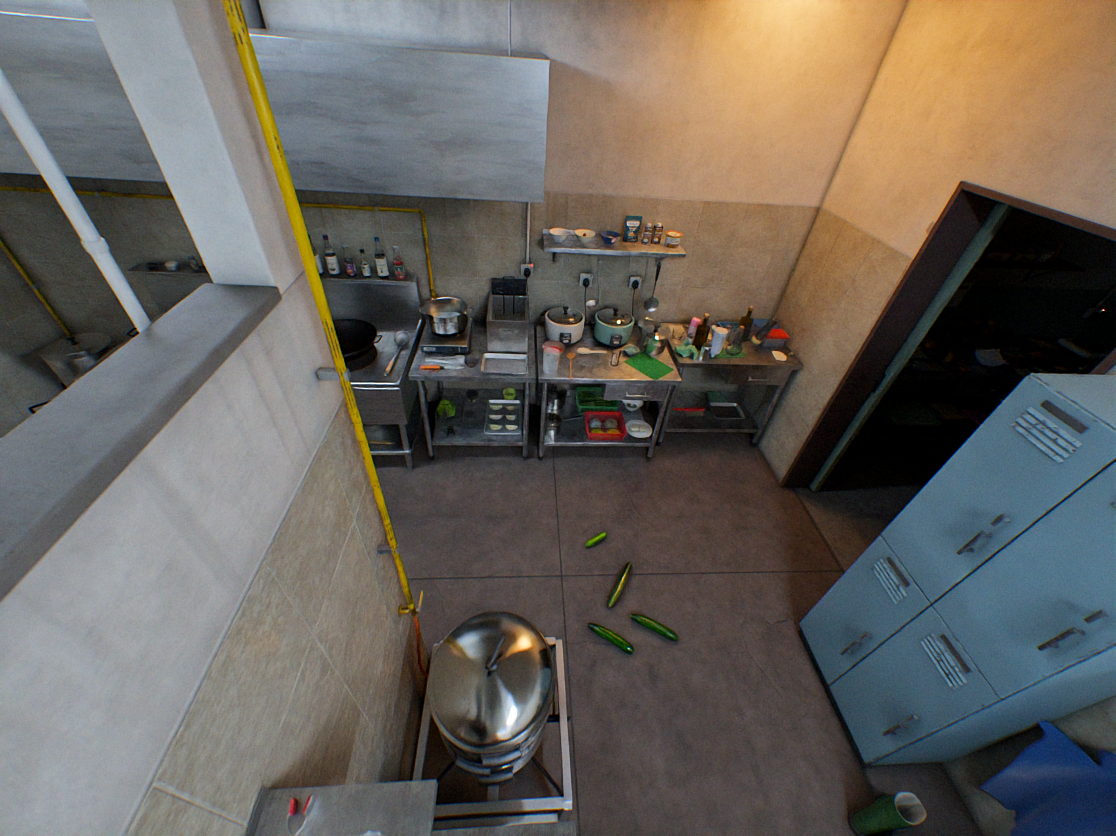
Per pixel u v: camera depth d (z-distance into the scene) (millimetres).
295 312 883
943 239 2155
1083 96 1593
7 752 396
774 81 2506
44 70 1571
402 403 2765
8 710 396
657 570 2736
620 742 2051
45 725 427
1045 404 1324
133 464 518
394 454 3102
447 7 2231
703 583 2690
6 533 400
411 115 1712
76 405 531
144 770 542
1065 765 1561
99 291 3050
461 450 3413
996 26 1887
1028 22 1769
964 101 2015
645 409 3941
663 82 2479
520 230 2946
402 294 3130
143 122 643
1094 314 3583
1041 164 1714
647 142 2662
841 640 2132
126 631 513
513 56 1644
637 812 1869
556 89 2471
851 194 2687
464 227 2912
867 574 1980
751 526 3039
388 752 1580
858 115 2637
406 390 2844
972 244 2173
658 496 3189
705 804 1903
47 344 3085
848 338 2683
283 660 848
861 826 1818
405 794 809
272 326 802
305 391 929
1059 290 3476
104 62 1565
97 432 500
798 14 2327
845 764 2045
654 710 2158
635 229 2886
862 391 2758
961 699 1561
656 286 3258
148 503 539
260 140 759
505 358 2977
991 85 1902
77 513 443
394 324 3277
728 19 2323
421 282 3136
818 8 2317
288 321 857
